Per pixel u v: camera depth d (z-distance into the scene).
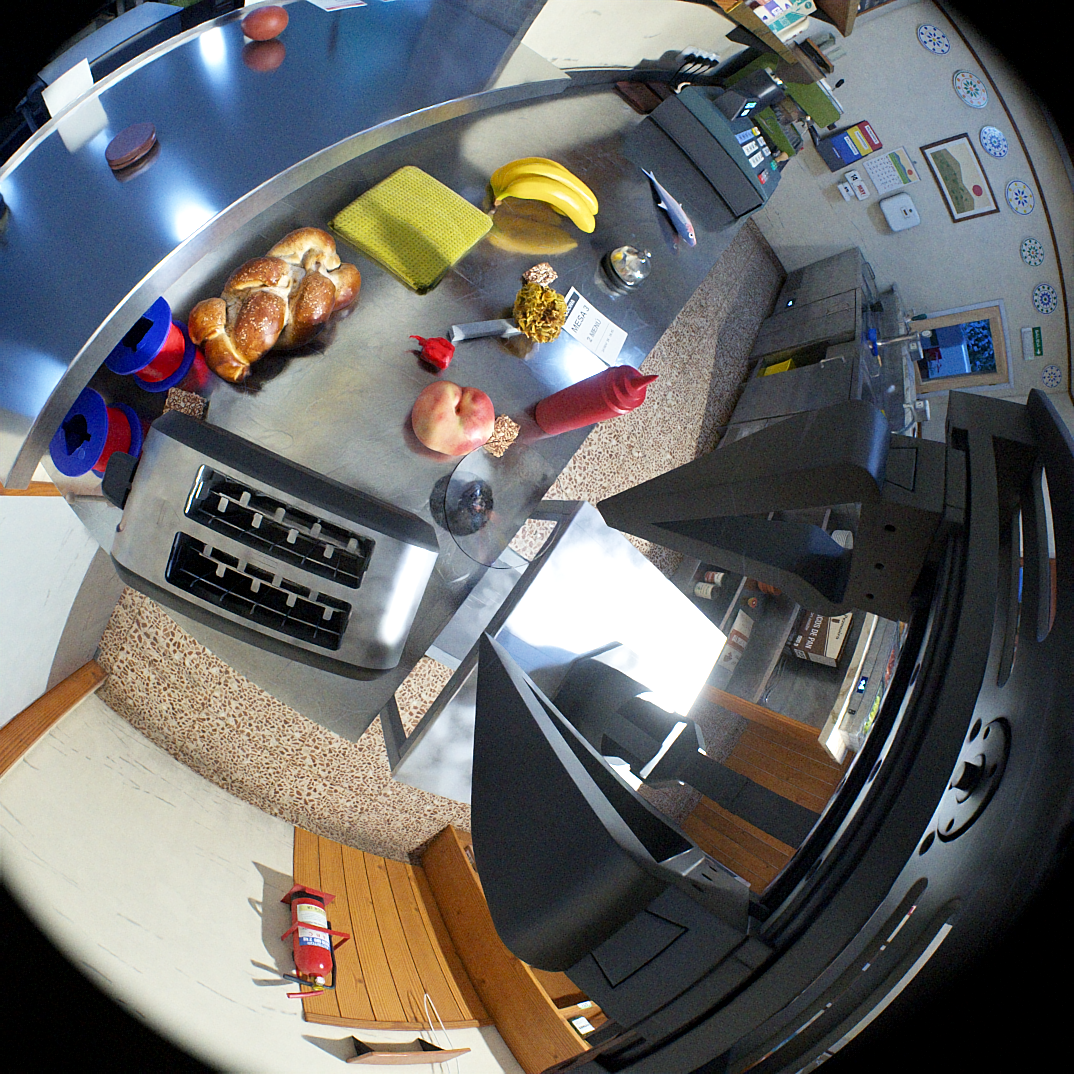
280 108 0.195
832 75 0.880
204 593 0.205
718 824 1.803
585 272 0.555
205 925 0.282
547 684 0.479
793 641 1.173
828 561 0.075
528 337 0.474
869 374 1.451
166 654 0.865
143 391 0.281
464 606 1.059
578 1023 0.361
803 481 0.056
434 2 0.244
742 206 0.771
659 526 0.099
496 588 1.104
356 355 0.404
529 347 0.508
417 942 0.689
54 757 0.292
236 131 0.179
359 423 0.409
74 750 0.385
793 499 0.060
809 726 0.853
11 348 0.093
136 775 0.552
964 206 0.893
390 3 0.213
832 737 0.778
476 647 0.464
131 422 0.273
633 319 0.599
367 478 0.414
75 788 0.293
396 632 0.266
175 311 0.292
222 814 0.732
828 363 1.572
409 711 1.277
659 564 1.840
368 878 0.915
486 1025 0.365
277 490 0.223
